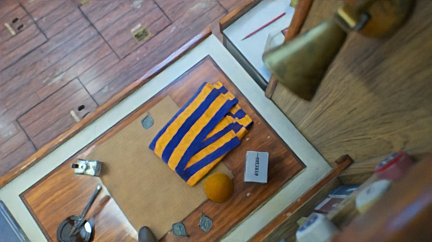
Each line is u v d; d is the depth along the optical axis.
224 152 0.840
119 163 0.861
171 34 1.847
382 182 0.364
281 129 0.873
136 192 0.843
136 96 0.907
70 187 0.856
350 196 0.485
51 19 1.891
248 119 0.870
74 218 0.820
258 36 0.936
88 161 0.806
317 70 0.329
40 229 0.836
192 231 0.821
